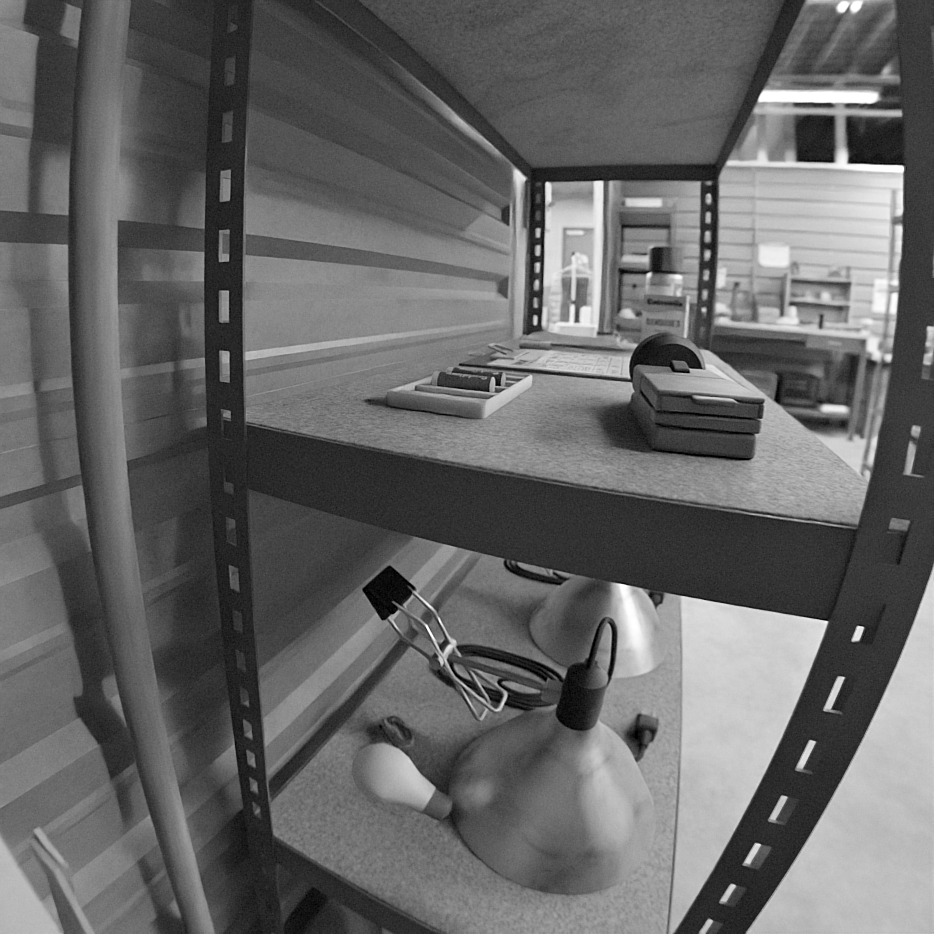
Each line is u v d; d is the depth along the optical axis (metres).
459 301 0.787
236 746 0.383
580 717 0.383
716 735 0.930
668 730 0.489
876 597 0.147
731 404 0.233
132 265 0.324
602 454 0.260
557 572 0.886
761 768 0.811
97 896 0.284
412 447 0.275
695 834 0.699
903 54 0.122
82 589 0.288
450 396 0.361
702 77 0.498
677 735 0.478
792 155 3.781
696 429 0.251
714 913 0.183
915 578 0.138
